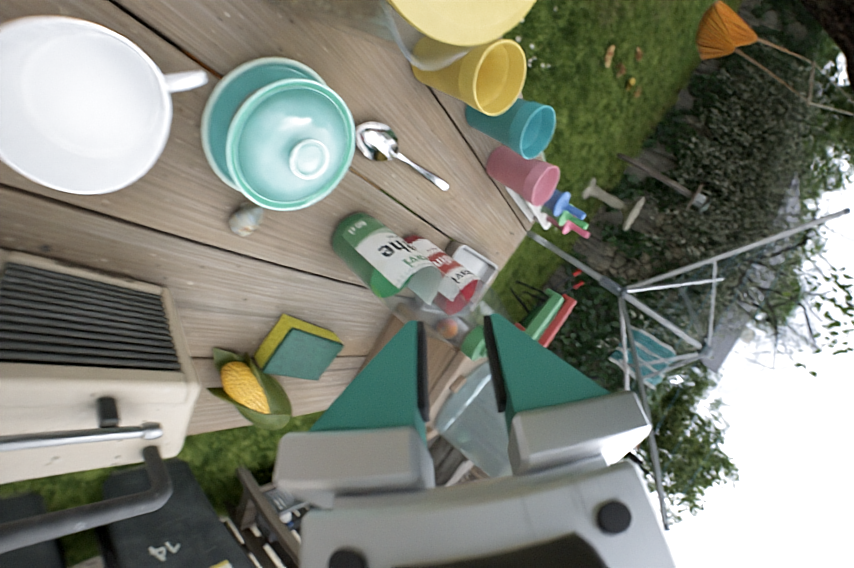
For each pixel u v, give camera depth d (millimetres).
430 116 323
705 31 2032
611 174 4009
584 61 1781
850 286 1953
